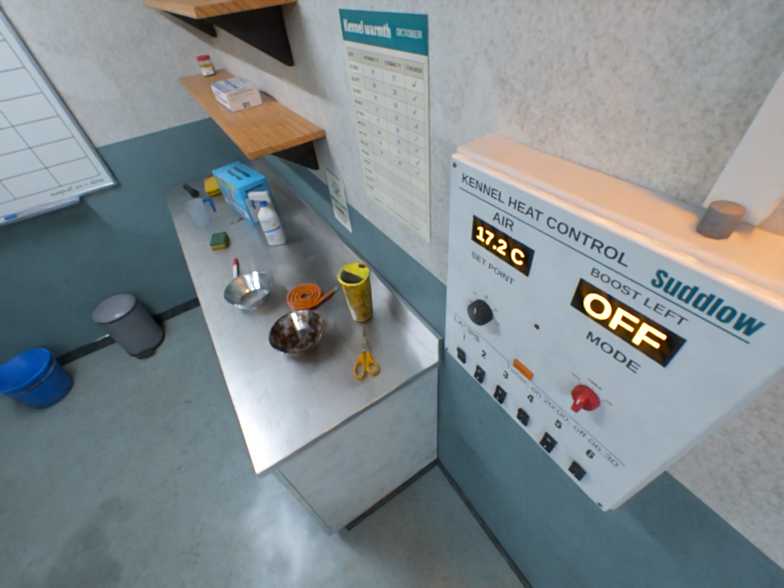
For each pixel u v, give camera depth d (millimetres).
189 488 1708
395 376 1011
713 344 297
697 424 342
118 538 1582
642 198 348
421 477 1639
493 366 634
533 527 1017
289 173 1668
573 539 841
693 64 295
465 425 1128
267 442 907
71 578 1491
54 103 1657
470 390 975
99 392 2171
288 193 1787
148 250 2250
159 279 2390
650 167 356
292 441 903
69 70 1633
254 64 1379
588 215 348
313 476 1050
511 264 469
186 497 1679
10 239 1856
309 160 1213
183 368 2241
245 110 1277
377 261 1161
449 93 550
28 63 1547
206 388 2114
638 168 366
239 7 794
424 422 1283
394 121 712
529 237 423
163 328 2519
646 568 648
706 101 298
